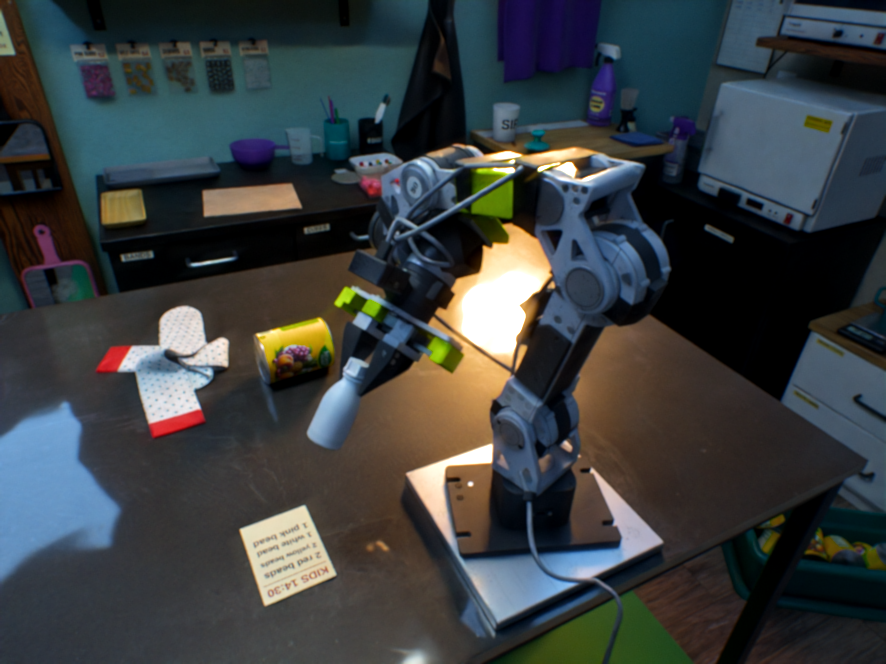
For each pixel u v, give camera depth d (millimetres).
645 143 1884
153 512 700
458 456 770
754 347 1895
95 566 639
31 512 695
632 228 487
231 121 1666
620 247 464
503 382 927
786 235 1731
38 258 1583
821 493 816
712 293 1970
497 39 1823
